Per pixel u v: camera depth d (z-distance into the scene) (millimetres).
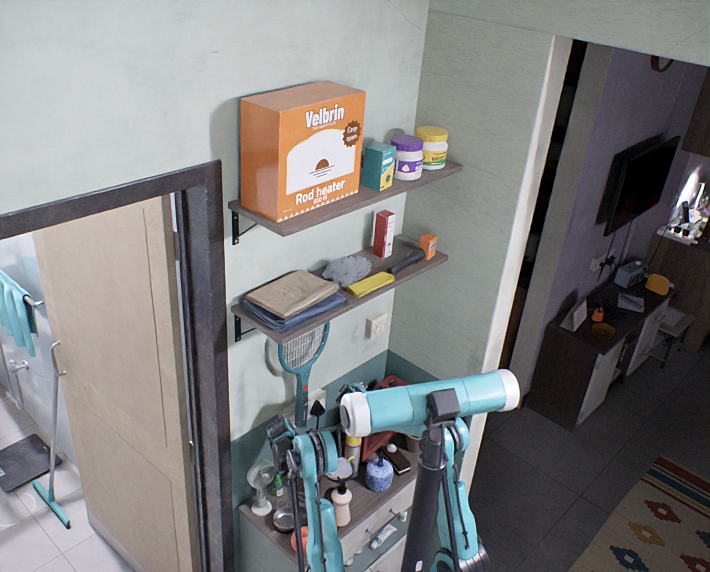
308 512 1592
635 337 4215
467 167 2077
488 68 1911
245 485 2298
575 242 3672
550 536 3320
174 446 2235
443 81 2030
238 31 1532
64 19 1246
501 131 1951
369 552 2608
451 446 1595
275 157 1552
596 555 3237
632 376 4504
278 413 2262
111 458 2674
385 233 2140
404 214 2326
